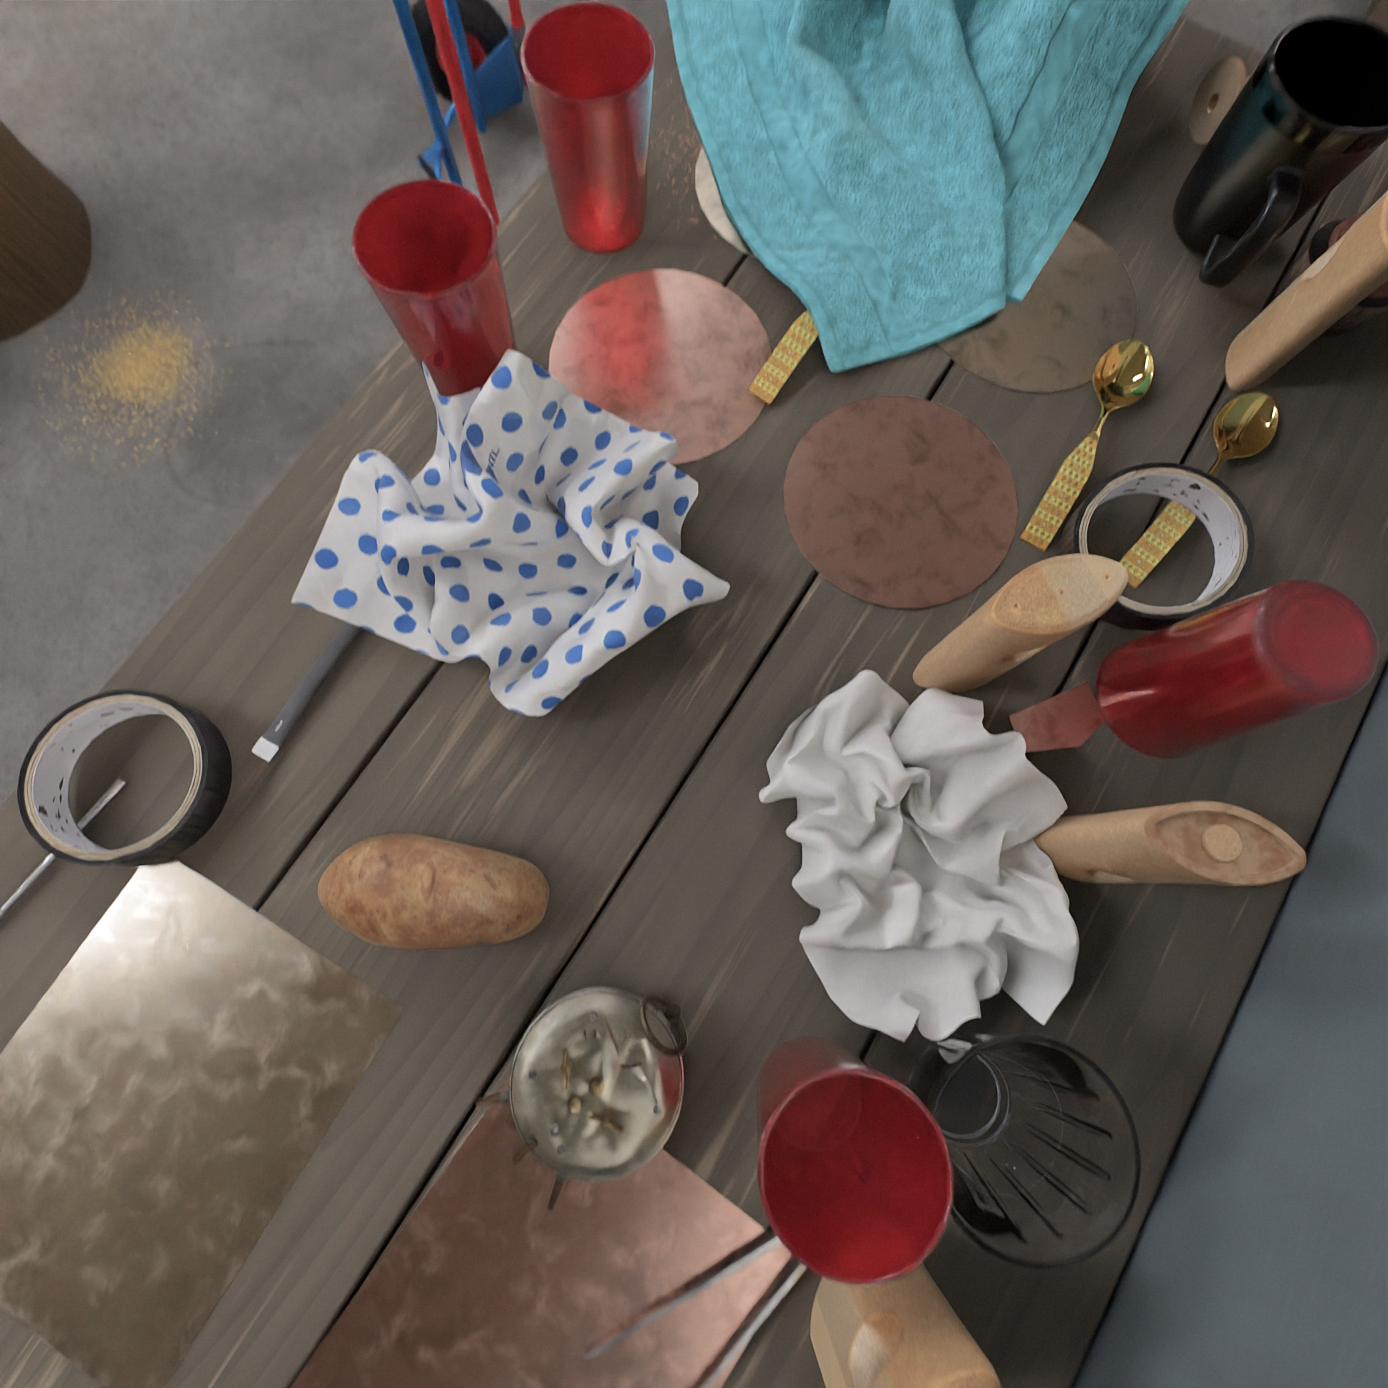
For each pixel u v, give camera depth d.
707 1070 0.372
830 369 0.465
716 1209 0.356
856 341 0.457
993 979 0.362
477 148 1.112
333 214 1.504
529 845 0.396
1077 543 0.411
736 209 0.486
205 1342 0.343
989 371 0.465
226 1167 0.359
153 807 0.399
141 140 1.542
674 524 0.423
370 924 0.343
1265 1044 0.361
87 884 0.390
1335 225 0.449
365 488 0.412
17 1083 0.366
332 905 0.345
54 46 1.598
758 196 0.489
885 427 0.455
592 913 0.388
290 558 0.433
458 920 0.340
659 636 0.423
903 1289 0.305
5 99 1.564
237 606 0.426
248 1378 0.340
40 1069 0.368
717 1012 0.378
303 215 1.503
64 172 1.522
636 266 0.482
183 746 0.407
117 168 1.525
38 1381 0.339
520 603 0.401
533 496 0.428
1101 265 0.484
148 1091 0.366
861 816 0.370
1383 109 0.413
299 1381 0.339
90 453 1.376
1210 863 0.293
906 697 0.417
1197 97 0.502
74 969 0.379
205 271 1.470
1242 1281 0.306
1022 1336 0.346
